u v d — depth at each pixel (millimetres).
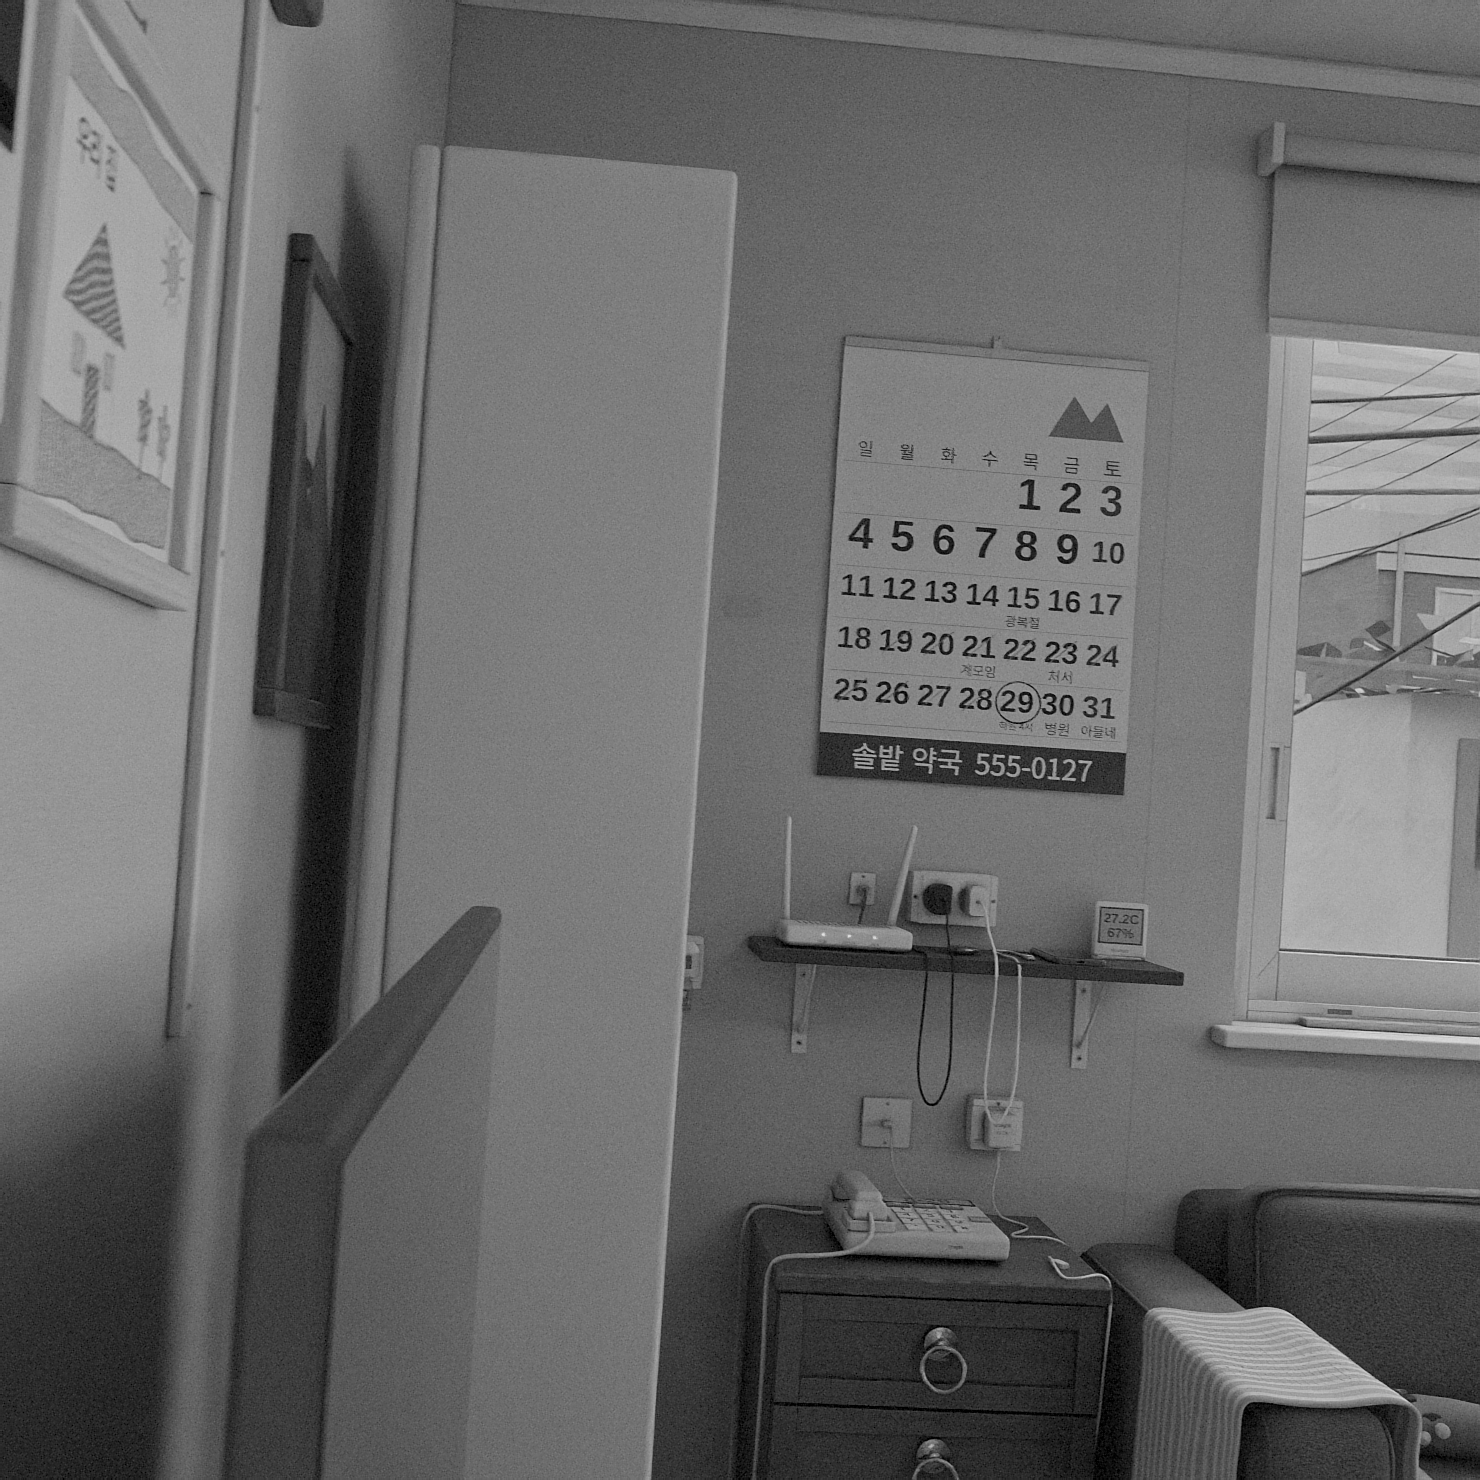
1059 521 2631
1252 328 2668
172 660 1153
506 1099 1668
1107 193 2656
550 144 2595
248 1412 505
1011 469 2628
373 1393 655
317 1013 1913
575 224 1692
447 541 1676
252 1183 507
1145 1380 2171
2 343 684
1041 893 2623
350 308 1803
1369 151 2629
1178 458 2654
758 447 2608
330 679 1714
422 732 1670
